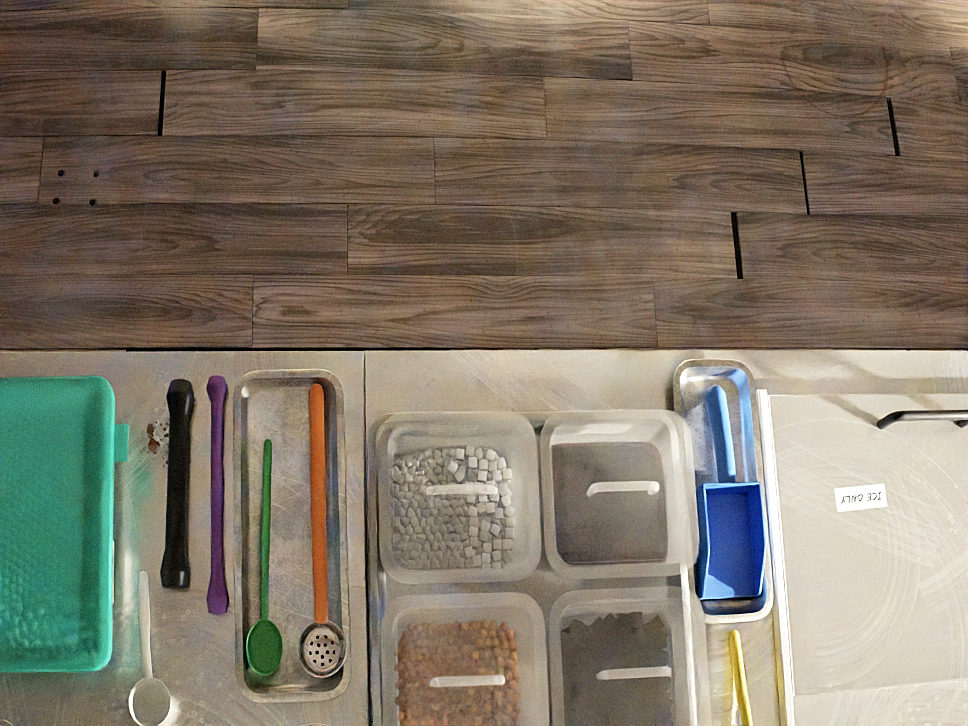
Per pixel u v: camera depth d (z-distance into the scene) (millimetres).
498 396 1375
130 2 2321
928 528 1391
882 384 1449
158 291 2175
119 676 1234
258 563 1286
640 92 2427
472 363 1381
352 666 1273
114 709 1224
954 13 2609
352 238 2256
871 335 2358
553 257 2303
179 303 2175
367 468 1332
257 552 1289
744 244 2370
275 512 1303
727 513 1370
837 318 2357
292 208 2255
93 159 2224
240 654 1242
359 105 2330
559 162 2358
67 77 2261
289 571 1289
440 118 2347
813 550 1363
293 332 2192
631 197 2360
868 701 1342
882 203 2443
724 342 2308
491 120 2361
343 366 1359
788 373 1434
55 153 2216
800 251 2384
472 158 2334
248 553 1285
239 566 1266
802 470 1387
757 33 2508
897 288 2395
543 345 2253
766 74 2484
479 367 1381
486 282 2270
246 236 2227
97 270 2169
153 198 2220
